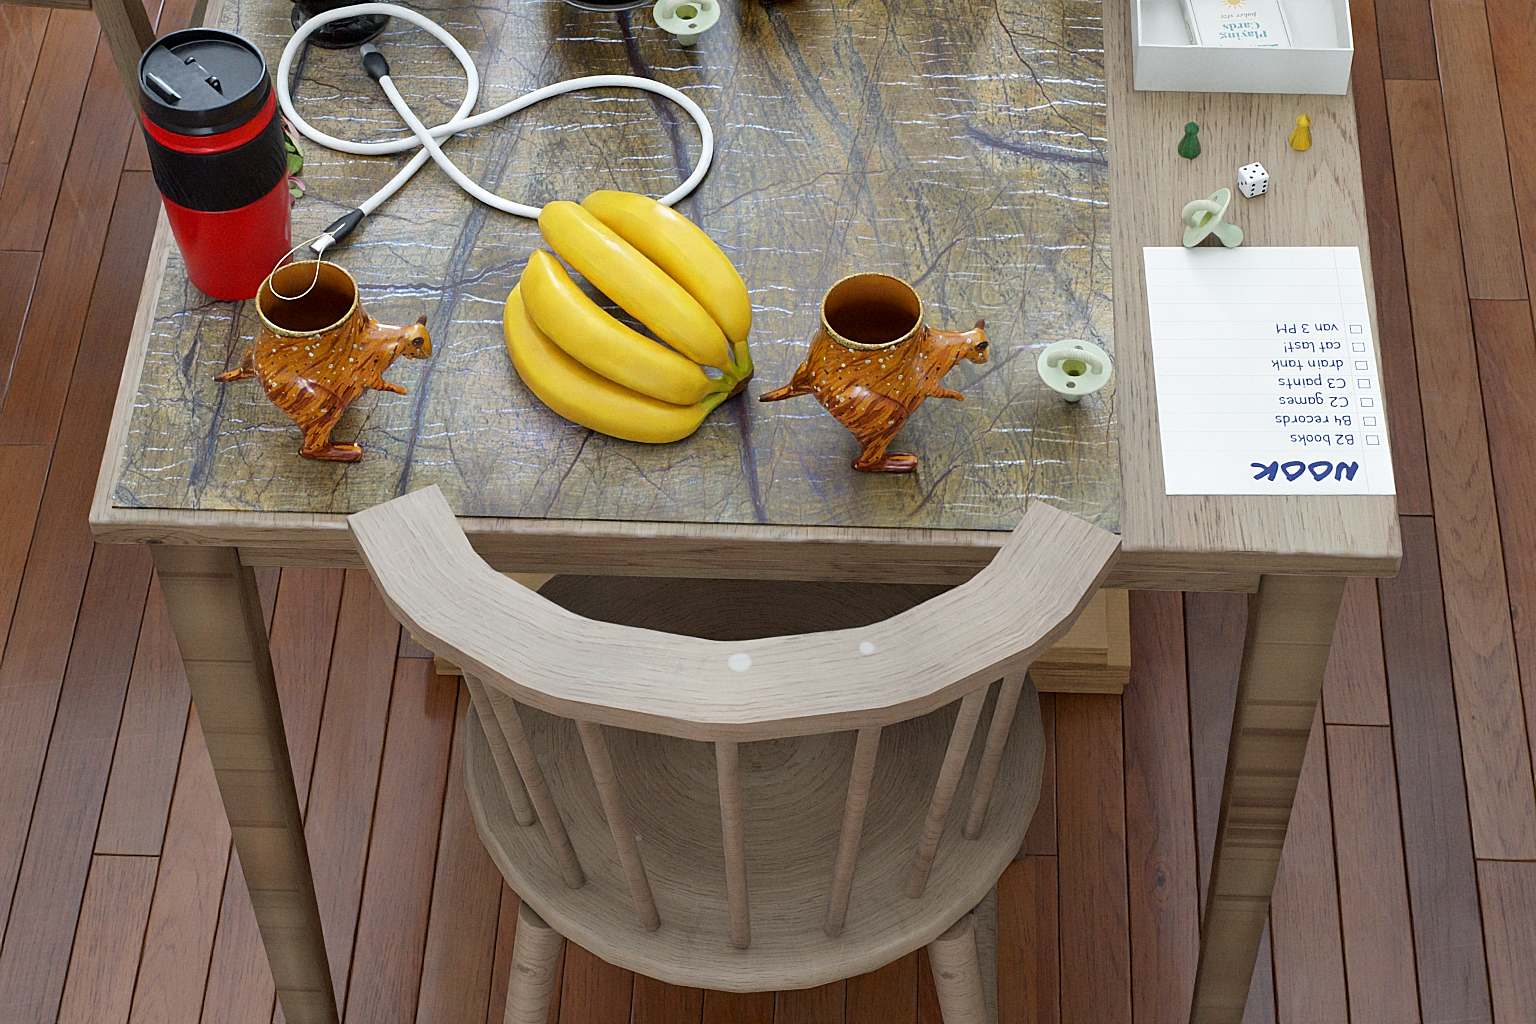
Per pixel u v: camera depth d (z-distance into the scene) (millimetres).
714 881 2140
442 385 2021
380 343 1938
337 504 1959
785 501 1957
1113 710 2775
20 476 2957
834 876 2028
